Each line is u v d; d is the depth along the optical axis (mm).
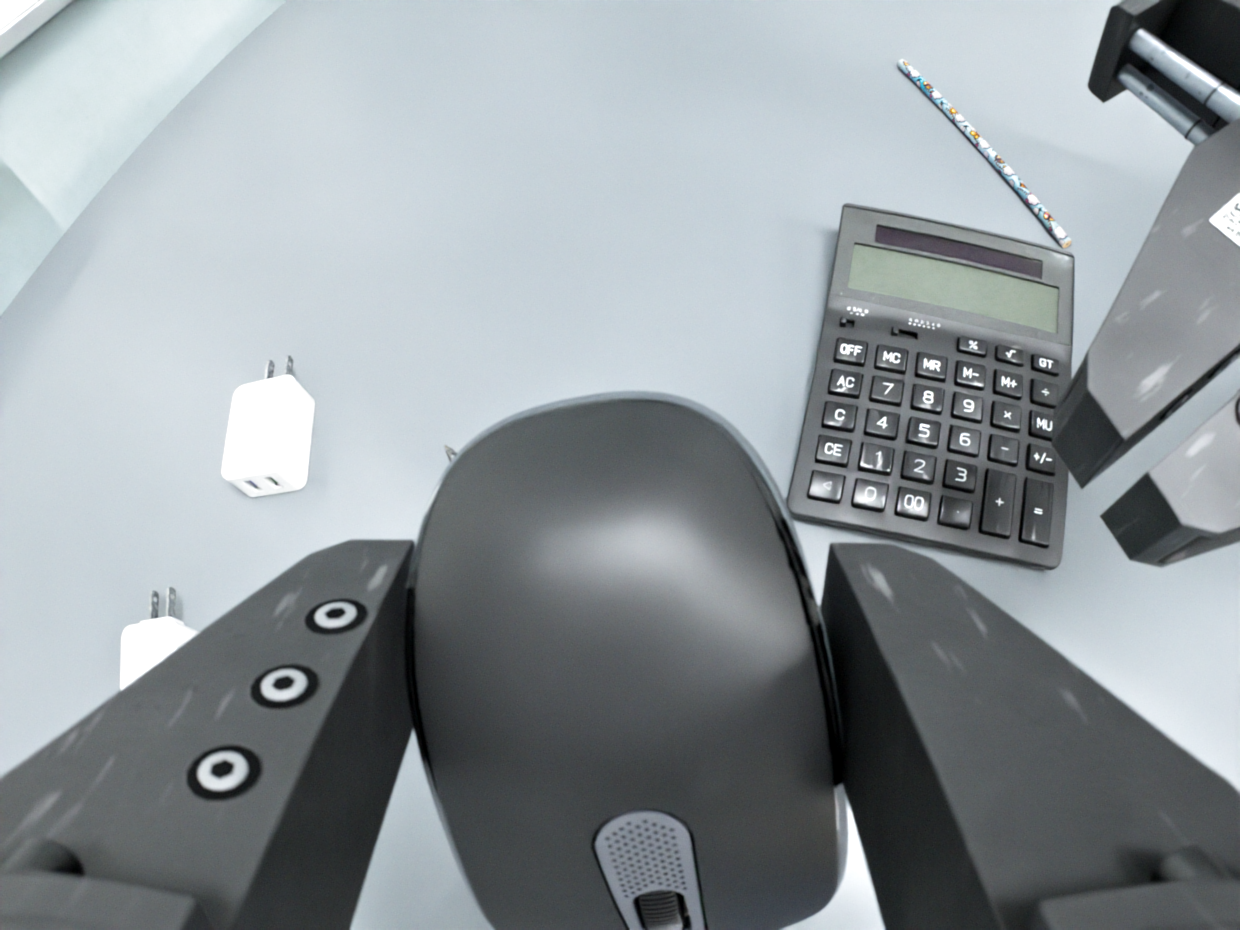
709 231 406
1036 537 299
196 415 411
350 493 372
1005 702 76
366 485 372
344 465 379
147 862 53
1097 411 102
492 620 91
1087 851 54
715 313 383
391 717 98
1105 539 303
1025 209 385
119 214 521
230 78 578
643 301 393
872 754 87
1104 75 137
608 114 461
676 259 401
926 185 401
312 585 100
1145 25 124
